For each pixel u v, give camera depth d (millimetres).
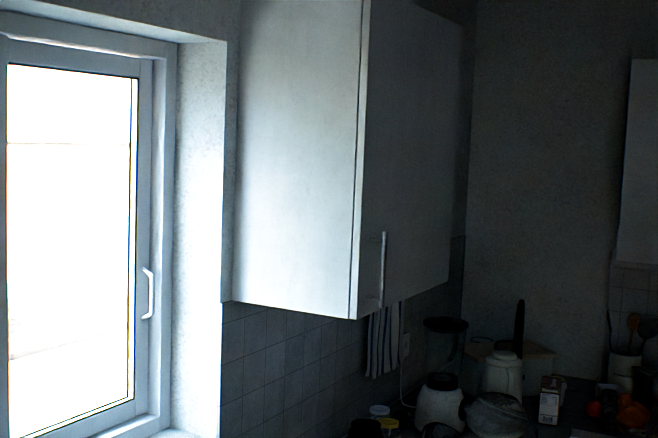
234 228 1825
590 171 3118
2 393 1451
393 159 1795
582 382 3133
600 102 3079
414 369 2963
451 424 2474
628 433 2575
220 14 1711
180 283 1856
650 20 2966
